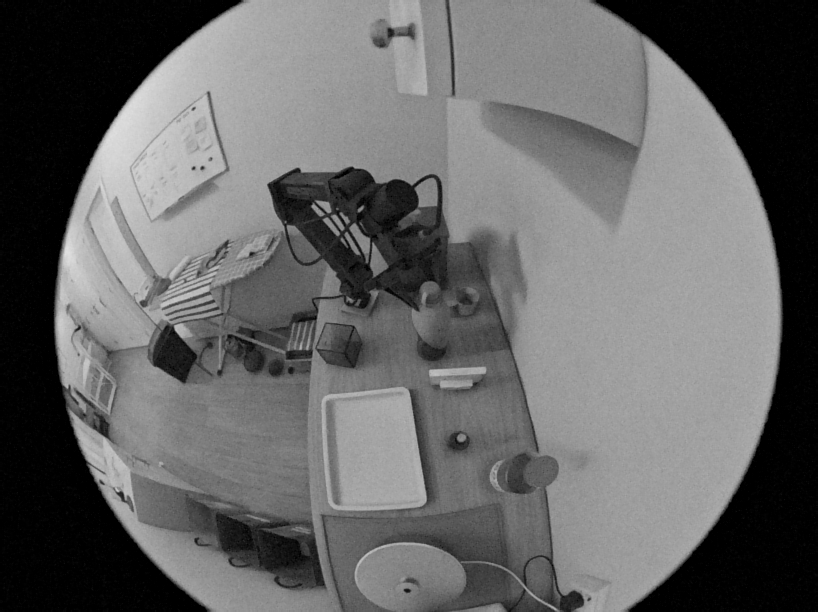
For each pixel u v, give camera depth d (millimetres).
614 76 62
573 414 327
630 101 77
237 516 671
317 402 547
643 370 179
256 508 929
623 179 162
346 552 320
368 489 420
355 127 780
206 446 1138
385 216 366
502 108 359
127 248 727
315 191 413
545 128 262
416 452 454
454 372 483
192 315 893
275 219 1064
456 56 84
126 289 1082
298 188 432
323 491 415
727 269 57
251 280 1353
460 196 885
